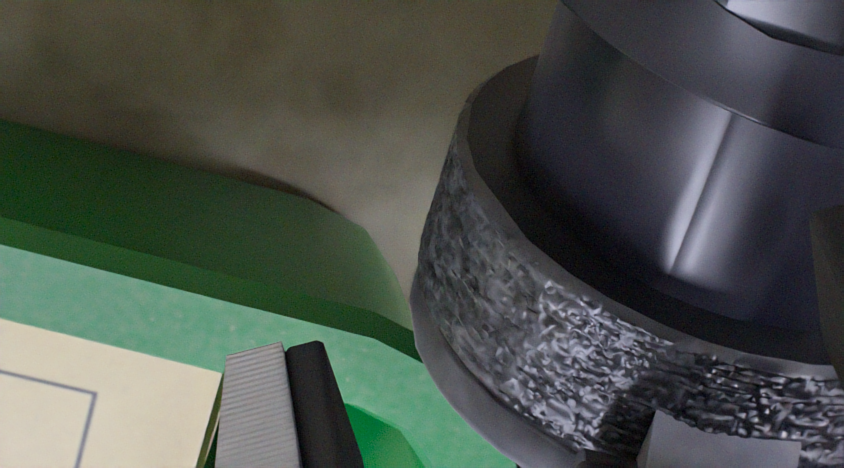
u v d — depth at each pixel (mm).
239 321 144
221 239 160
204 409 172
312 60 168
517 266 127
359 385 147
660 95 121
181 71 168
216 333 145
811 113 113
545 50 132
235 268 156
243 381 108
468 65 168
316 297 147
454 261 132
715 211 122
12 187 157
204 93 169
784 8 106
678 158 122
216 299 143
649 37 115
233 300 144
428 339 137
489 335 130
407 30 166
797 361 123
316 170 173
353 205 175
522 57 167
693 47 114
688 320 124
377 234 176
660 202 123
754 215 122
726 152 120
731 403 124
